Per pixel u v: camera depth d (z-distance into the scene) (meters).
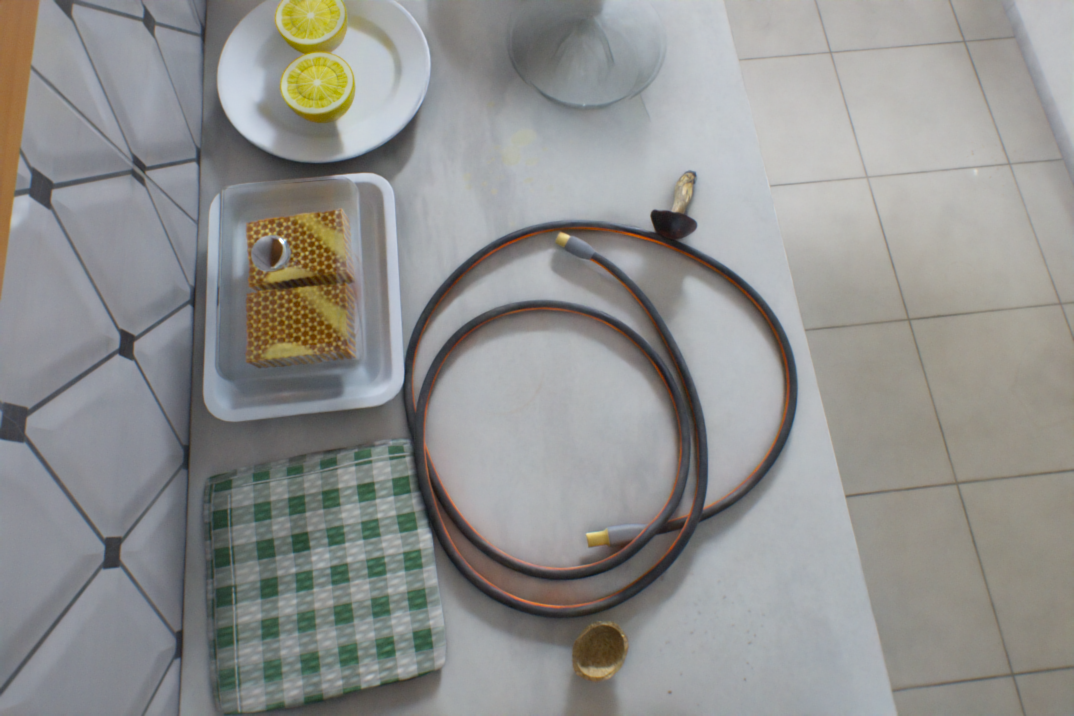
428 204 0.546
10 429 0.312
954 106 1.613
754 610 0.459
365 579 0.453
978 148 1.579
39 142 0.353
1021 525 1.325
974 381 1.410
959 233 1.512
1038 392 1.406
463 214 0.544
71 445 0.355
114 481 0.390
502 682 0.443
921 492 1.340
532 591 0.460
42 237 0.348
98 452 0.378
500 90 0.579
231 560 0.456
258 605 0.449
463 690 0.441
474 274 0.528
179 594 0.453
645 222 0.544
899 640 1.258
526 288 0.526
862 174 1.553
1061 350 1.434
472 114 0.572
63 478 0.346
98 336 0.389
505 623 0.453
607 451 0.489
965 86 1.630
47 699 0.318
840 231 1.508
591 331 0.516
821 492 0.483
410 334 0.513
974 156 1.572
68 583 0.341
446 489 0.479
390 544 0.460
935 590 1.286
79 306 0.373
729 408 0.500
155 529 0.430
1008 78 1.640
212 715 0.434
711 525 0.475
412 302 0.520
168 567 0.442
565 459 0.487
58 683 0.327
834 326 1.441
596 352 0.511
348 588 0.450
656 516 0.461
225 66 0.559
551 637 0.451
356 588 0.451
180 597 0.454
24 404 0.322
